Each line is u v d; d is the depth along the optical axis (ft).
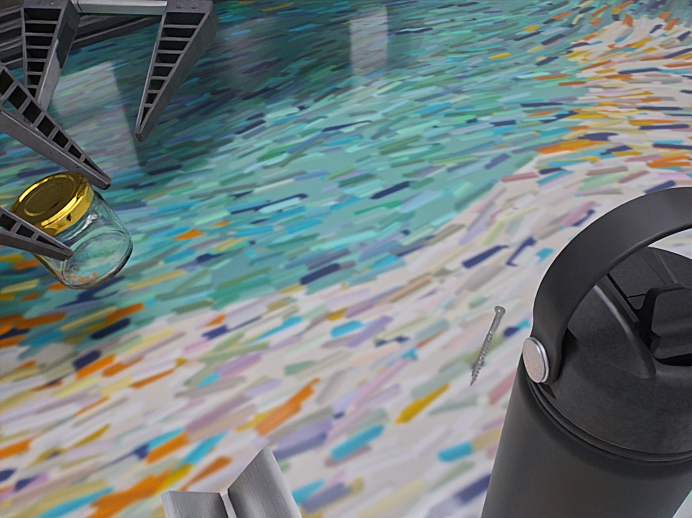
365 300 1.636
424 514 1.209
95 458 1.323
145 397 1.434
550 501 0.775
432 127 2.261
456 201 1.934
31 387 1.466
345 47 2.790
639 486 0.684
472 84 2.492
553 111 2.315
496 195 1.949
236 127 2.310
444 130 2.243
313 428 1.358
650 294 0.633
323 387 1.437
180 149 2.212
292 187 2.019
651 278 0.687
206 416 1.390
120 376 1.481
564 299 0.613
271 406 1.404
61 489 1.274
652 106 2.316
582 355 0.632
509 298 1.623
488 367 1.462
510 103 2.370
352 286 1.676
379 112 2.354
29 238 1.194
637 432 0.633
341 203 1.947
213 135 2.274
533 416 0.733
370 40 2.836
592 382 0.629
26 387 1.467
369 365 1.479
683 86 2.419
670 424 0.616
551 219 1.854
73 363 1.515
